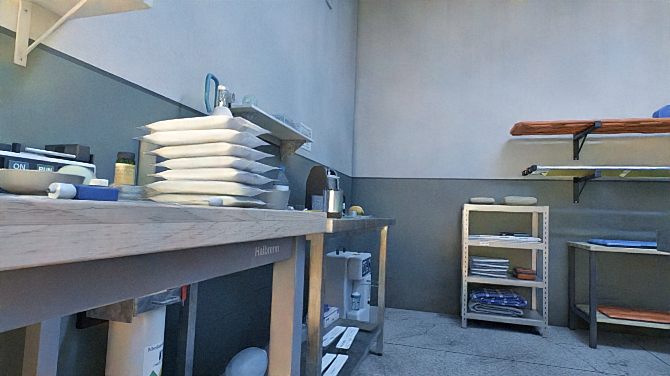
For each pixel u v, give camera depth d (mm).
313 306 1158
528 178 3326
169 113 1297
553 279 3214
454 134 3532
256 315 1927
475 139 3476
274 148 2086
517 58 3424
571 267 3125
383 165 3701
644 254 3044
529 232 3292
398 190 3641
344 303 2596
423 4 3705
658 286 3002
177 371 1277
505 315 2983
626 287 3062
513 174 3363
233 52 1671
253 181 523
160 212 309
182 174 504
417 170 3604
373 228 2003
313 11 2630
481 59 3512
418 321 3158
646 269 3033
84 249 244
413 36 3710
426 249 3527
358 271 2582
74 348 981
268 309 2057
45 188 441
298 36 2381
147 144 750
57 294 267
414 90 3668
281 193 663
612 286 3090
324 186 2232
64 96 942
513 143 3381
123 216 273
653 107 3100
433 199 3542
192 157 513
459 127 3524
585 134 2997
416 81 3669
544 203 3276
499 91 3447
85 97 996
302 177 2497
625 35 3195
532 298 3242
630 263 3067
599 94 3218
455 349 2521
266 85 1979
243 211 434
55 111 921
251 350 1459
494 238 3058
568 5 3337
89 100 1007
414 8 3728
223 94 1357
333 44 3095
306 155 2559
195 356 1461
